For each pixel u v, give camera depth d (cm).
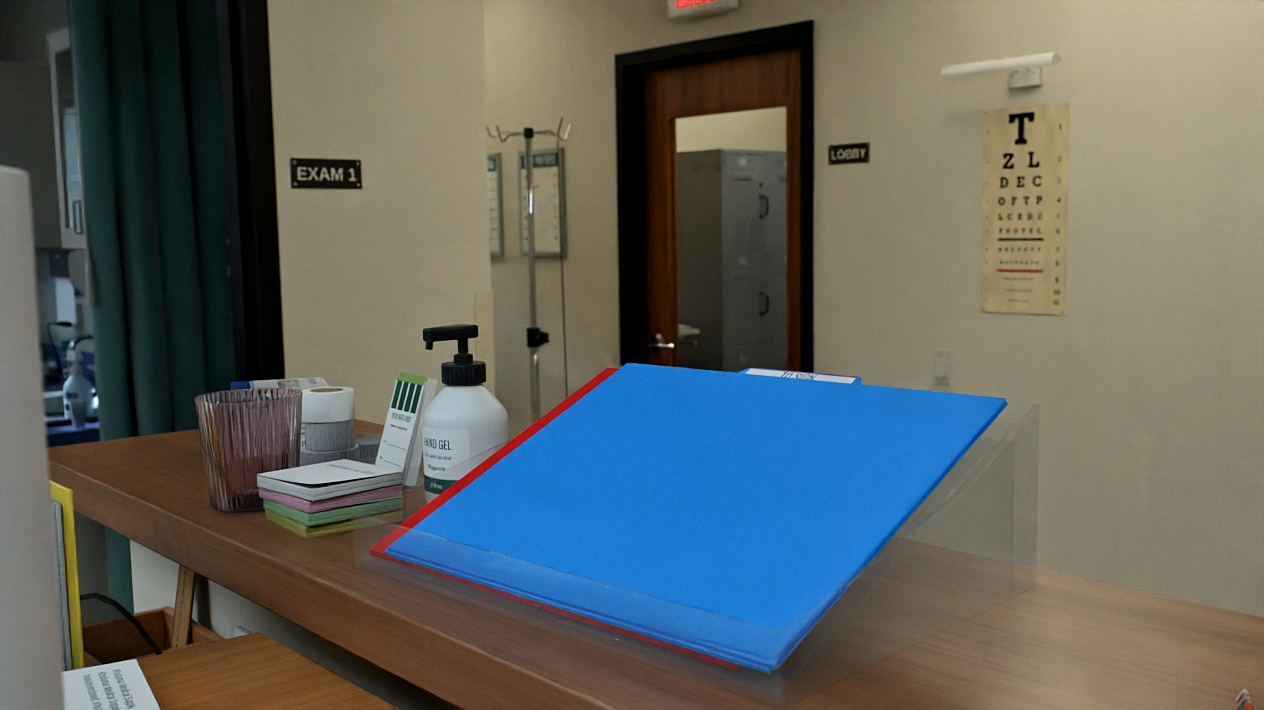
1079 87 336.1
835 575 57.5
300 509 84.1
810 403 73.7
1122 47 326.0
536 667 58.3
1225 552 316.7
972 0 358.7
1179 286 319.9
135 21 331.7
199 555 87.9
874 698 53.8
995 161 357.1
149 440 124.2
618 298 490.3
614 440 77.3
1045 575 72.0
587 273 503.7
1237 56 304.2
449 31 283.8
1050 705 52.7
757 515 64.3
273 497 86.9
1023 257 352.9
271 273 257.4
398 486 88.0
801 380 76.8
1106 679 55.6
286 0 256.7
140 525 96.7
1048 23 341.4
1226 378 312.8
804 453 68.6
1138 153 325.2
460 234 289.8
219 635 105.4
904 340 387.1
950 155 368.8
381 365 278.0
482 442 89.9
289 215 260.5
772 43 420.7
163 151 339.4
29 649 29.3
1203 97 311.2
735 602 58.0
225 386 358.6
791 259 431.0
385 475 87.1
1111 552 340.4
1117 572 339.6
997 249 359.1
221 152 351.1
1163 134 319.7
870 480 64.0
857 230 397.5
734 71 444.1
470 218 291.4
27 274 29.7
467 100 288.5
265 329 257.4
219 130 350.2
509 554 68.6
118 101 331.6
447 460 90.0
